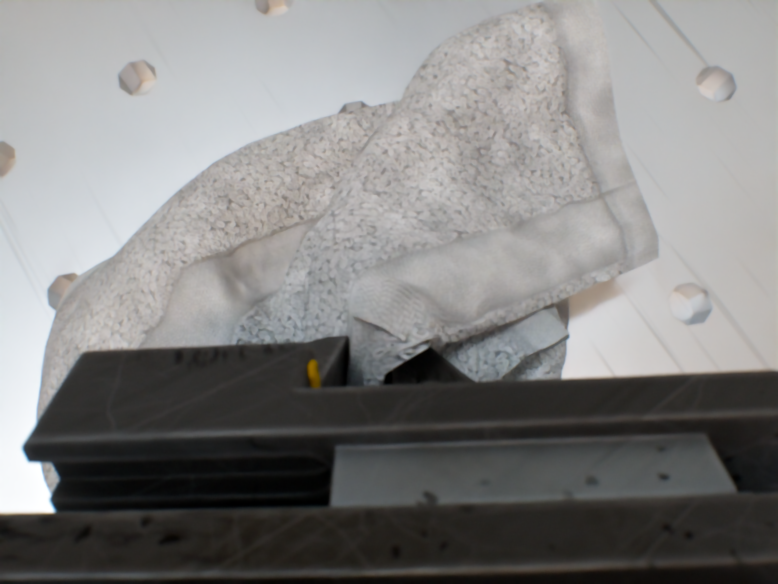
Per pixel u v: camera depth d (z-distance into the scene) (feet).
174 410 0.237
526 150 0.472
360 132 0.525
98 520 0.196
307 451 0.229
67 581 0.181
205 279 0.455
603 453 0.216
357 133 0.524
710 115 0.635
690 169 0.624
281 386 0.244
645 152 0.629
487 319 0.412
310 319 0.436
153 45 0.663
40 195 0.632
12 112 0.651
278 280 0.506
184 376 0.253
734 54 0.649
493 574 0.175
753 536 0.176
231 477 0.251
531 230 0.456
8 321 0.607
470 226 0.430
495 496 0.204
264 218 0.501
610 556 0.175
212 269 0.460
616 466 0.211
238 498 0.244
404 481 0.212
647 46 0.652
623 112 0.638
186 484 0.249
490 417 0.223
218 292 0.456
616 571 0.173
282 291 0.479
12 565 0.184
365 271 0.399
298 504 0.245
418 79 0.465
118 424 0.232
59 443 0.229
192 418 0.233
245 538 0.188
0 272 0.617
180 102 0.649
